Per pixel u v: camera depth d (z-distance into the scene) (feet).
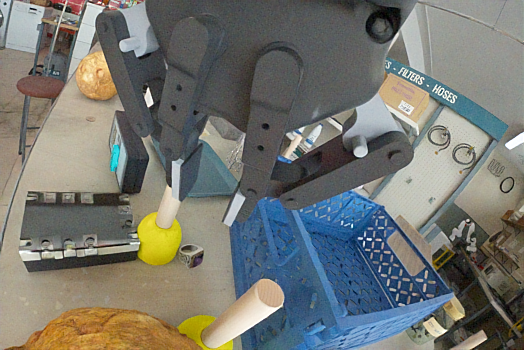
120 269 0.569
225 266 0.830
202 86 0.215
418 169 4.415
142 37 0.211
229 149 1.890
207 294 0.678
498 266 7.363
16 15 5.056
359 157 0.218
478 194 11.943
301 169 0.322
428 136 4.104
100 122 1.132
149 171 1.053
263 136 0.218
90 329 0.189
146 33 0.207
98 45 2.719
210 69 0.202
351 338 0.481
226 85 0.210
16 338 0.227
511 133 7.670
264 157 0.237
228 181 1.379
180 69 0.187
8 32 5.256
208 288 0.701
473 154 3.325
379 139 0.211
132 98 0.254
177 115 0.232
